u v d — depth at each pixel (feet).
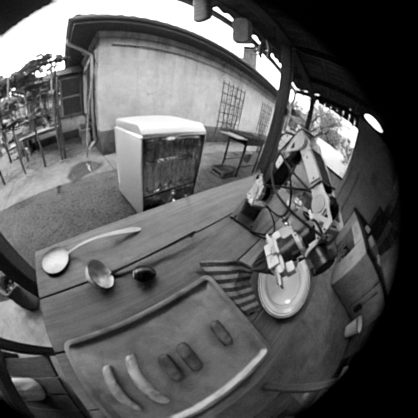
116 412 0.364
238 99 11.782
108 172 7.839
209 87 9.589
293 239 0.886
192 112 10.848
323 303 2.607
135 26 3.183
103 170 8.013
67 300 1.066
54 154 10.579
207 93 9.992
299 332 2.206
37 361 1.283
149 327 0.993
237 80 9.862
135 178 4.479
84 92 11.459
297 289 1.132
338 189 4.531
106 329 0.903
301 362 1.366
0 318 1.912
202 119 11.823
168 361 0.734
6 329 1.774
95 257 1.435
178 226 1.822
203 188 7.150
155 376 0.682
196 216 1.970
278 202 2.436
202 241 1.674
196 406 0.436
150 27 3.406
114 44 4.304
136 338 0.916
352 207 3.674
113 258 1.449
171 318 1.058
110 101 7.378
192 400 0.496
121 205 5.865
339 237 4.550
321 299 2.758
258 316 1.024
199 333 0.959
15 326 1.999
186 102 9.914
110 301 1.131
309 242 0.776
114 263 1.409
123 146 4.370
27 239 4.218
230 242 1.678
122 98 7.608
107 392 0.517
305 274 1.205
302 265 1.307
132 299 1.167
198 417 0.337
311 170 0.727
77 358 0.691
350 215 3.910
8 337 1.626
